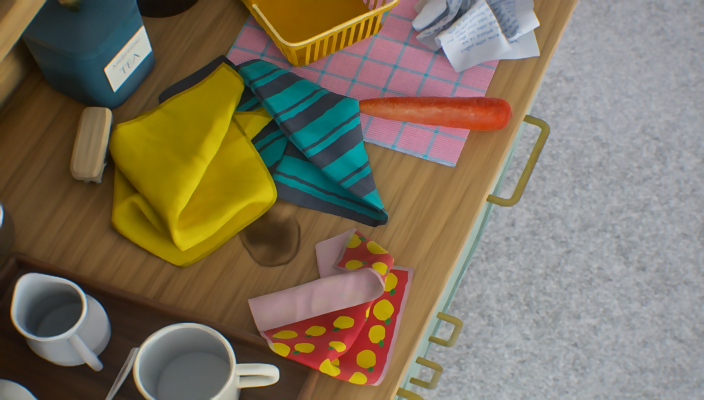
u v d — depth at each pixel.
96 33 0.994
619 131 2.119
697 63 2.193
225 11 1.161
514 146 1.497
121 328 0.992
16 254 0.997
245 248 1.036
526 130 2.117
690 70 2.185
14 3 0.684
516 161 2.086
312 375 0.949
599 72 2.180
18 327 0.893
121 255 1.032
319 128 1.067
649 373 1.899
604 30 2.227
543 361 1.906
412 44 1.140
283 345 0.955
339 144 1.060
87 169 1.039
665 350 1.918
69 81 1.061
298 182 1.052
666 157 2.094
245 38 1.141
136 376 0.876
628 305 1.955
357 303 1.000
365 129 1.093
